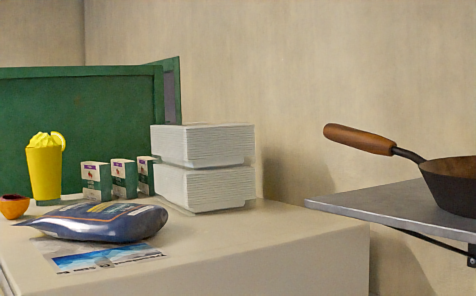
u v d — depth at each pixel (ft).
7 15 7.529
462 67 2.545
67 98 4.778
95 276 2.110
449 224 1.613
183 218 3.212
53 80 4.693
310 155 3.663
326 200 2.134
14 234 2.846
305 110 3.671
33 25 7.770
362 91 3.183
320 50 3.480
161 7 5.592
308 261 2.673
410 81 2.852
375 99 3.095
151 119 5.287
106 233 2.493
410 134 2.886
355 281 2.882
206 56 4.817
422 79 2.778
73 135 4.827
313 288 2.706
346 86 3.300
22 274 2.124
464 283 2.616
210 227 2.954
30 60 7.787
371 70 3.102
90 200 3.920
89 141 4.920
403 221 1.735
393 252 3.054
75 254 2.440
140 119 5.216
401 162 2.959
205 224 3.032
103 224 2.531
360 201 2.078
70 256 2.405
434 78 2.707
